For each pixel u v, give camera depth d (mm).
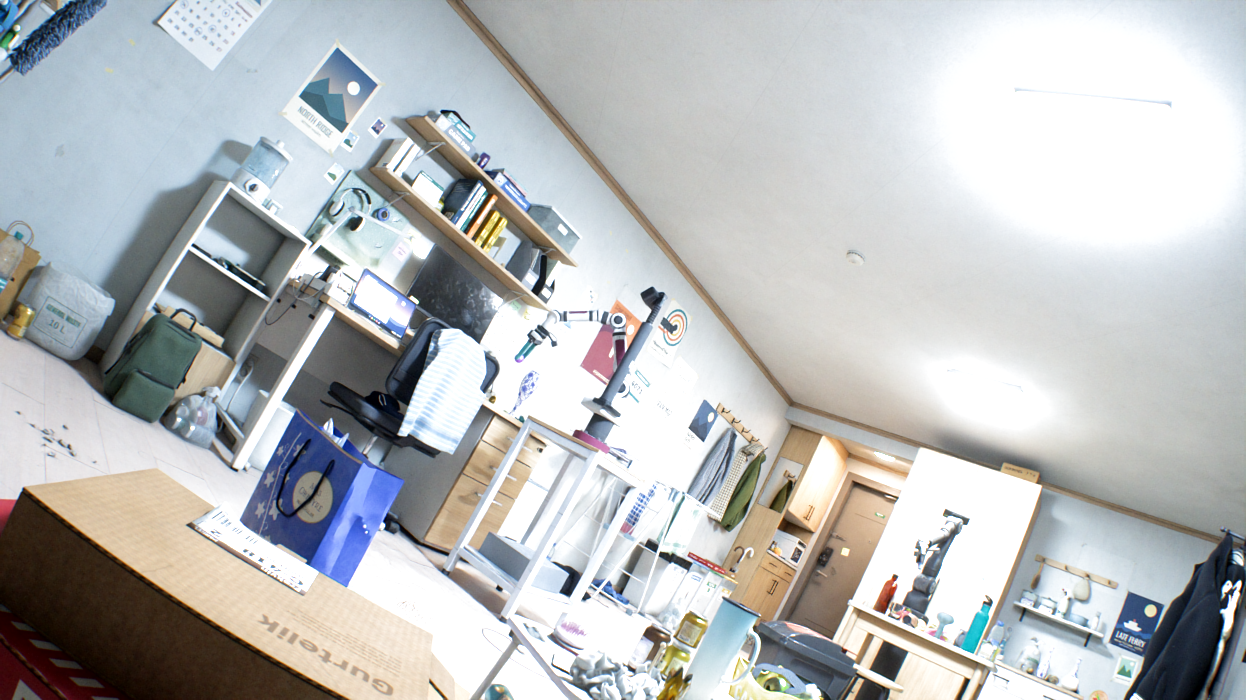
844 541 6719
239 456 2171
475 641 1955
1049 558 4457
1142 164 1719
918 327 3689
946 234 2774
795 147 2815
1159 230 1979
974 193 2431
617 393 2830
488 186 3255
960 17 1754
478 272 3507
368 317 2740
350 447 1425
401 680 391
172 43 2160
